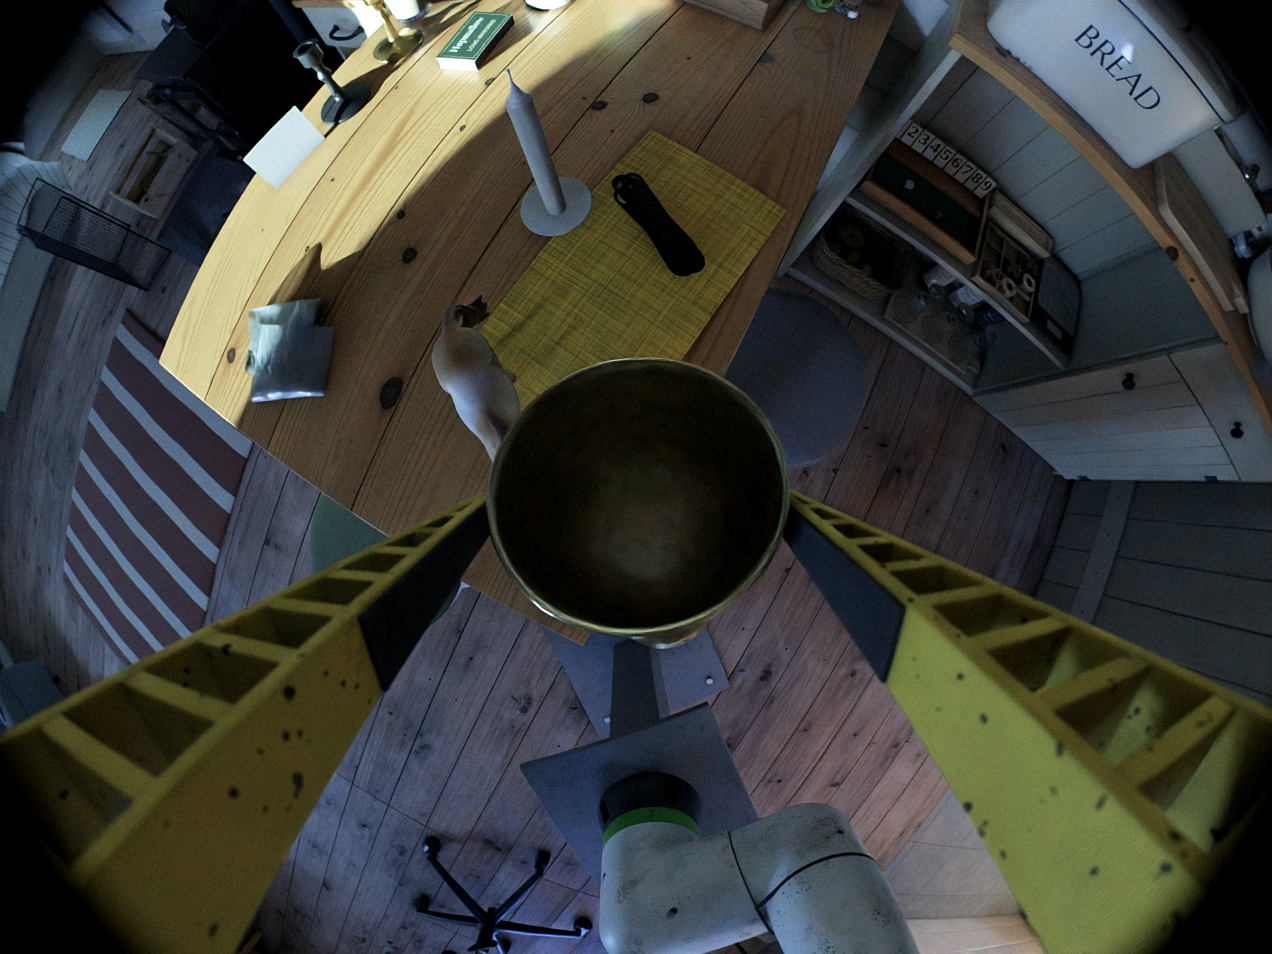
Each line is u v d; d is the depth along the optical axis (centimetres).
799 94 46.6
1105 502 106.8
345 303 44.1
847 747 120.8
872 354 123.1
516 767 117.2
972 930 112.1
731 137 46.0
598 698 117.3
